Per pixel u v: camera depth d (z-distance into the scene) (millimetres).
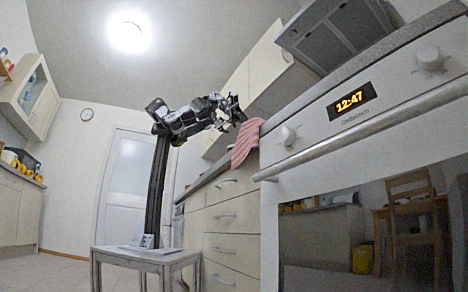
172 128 696
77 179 1830
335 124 303
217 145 1924
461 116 108
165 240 1797
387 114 166
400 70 183
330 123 313
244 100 1361
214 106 723
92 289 492
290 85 1059
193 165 2185
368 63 237
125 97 2170
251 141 533
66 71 1355
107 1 773
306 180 352
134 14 1018
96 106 2130
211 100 728
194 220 1176
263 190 477
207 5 1088
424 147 161
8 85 559
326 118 323
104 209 1986
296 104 408
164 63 1716
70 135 1836
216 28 1347
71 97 1839
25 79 714
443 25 90
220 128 1367
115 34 1165
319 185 322
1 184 587
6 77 480
